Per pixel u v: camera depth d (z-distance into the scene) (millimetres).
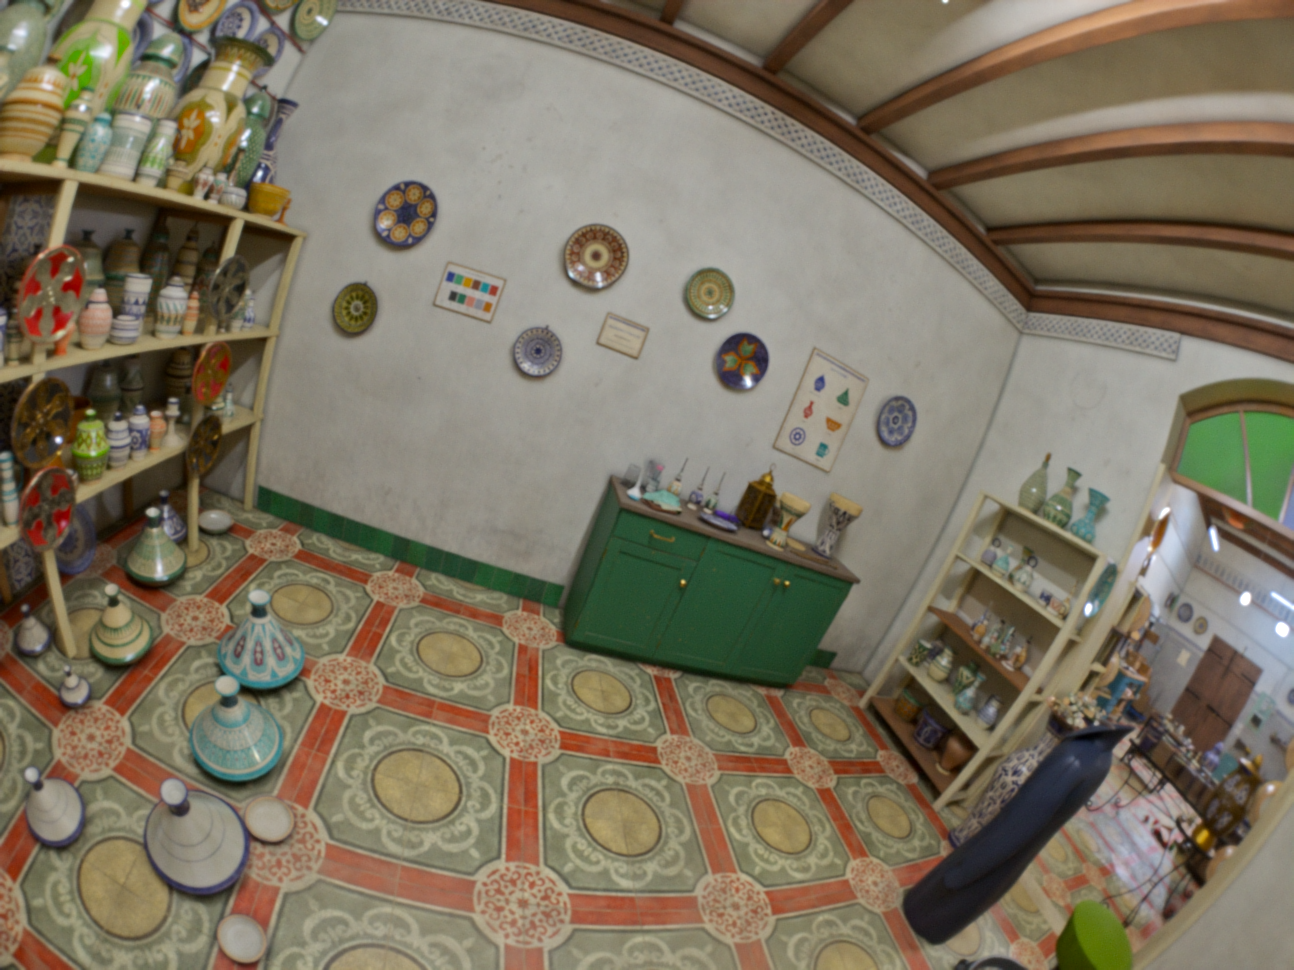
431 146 1805
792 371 2488
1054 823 982
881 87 1622
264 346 1990
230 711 968
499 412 2341
